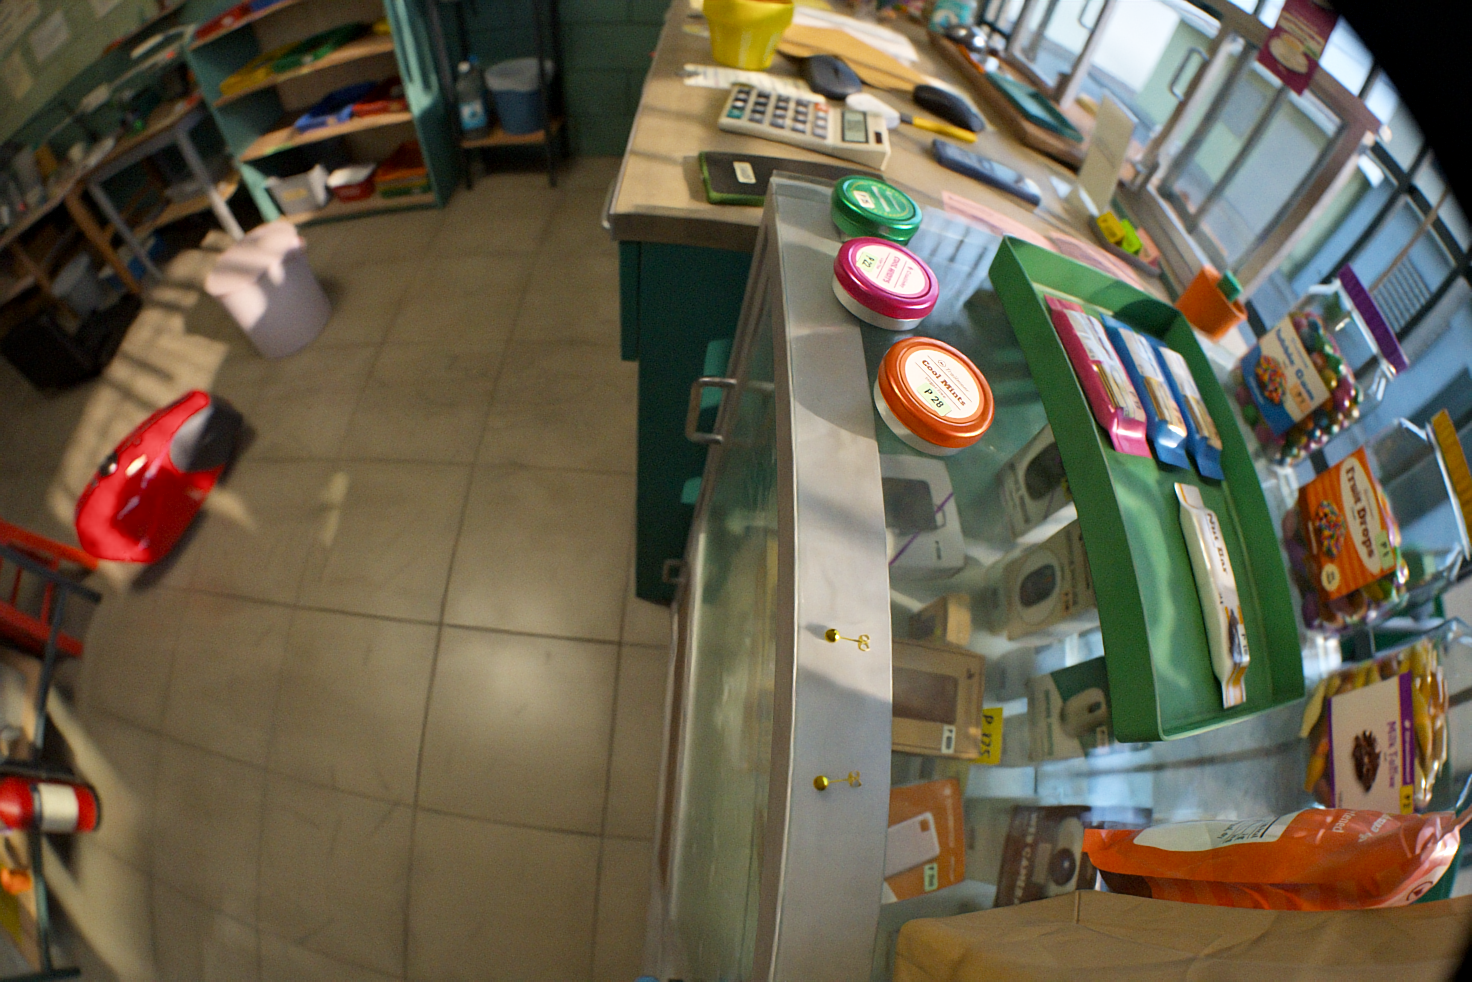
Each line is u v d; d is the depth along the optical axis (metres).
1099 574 0.184
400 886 0.991
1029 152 0.442
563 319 1.449
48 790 0.766
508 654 1.157
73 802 0.843
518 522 1.251
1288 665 0.162
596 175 1.704
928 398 0.191
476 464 1.298
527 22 1.166
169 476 1.053
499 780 1.075
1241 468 0.199
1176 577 0.193
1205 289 0.277
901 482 0.430
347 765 1.064
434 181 1.500
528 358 1.402
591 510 1.266
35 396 1.413
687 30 0.488
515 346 1.415
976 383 0.196
